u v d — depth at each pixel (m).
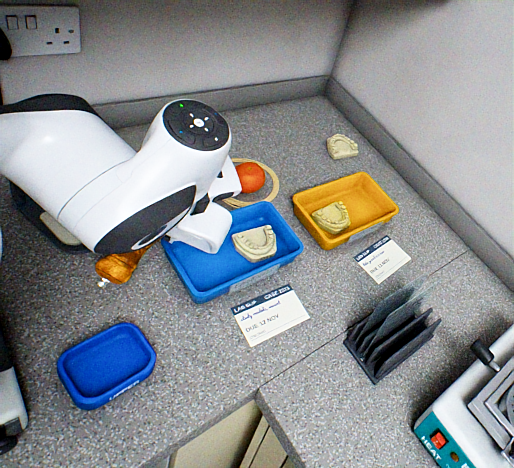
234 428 0.877
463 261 1.026
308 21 1.085
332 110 1.248
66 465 0.533
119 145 0.477
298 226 0.916
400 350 0.740
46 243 0.703
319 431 0.663
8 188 0.742
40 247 0.696
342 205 0.966
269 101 1.158
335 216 0.949
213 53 0.965
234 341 0.707
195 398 0.632
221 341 0.700
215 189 0.619
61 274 0.680
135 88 0.897
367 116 1.189
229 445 0.934
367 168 1.129
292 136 1.106
